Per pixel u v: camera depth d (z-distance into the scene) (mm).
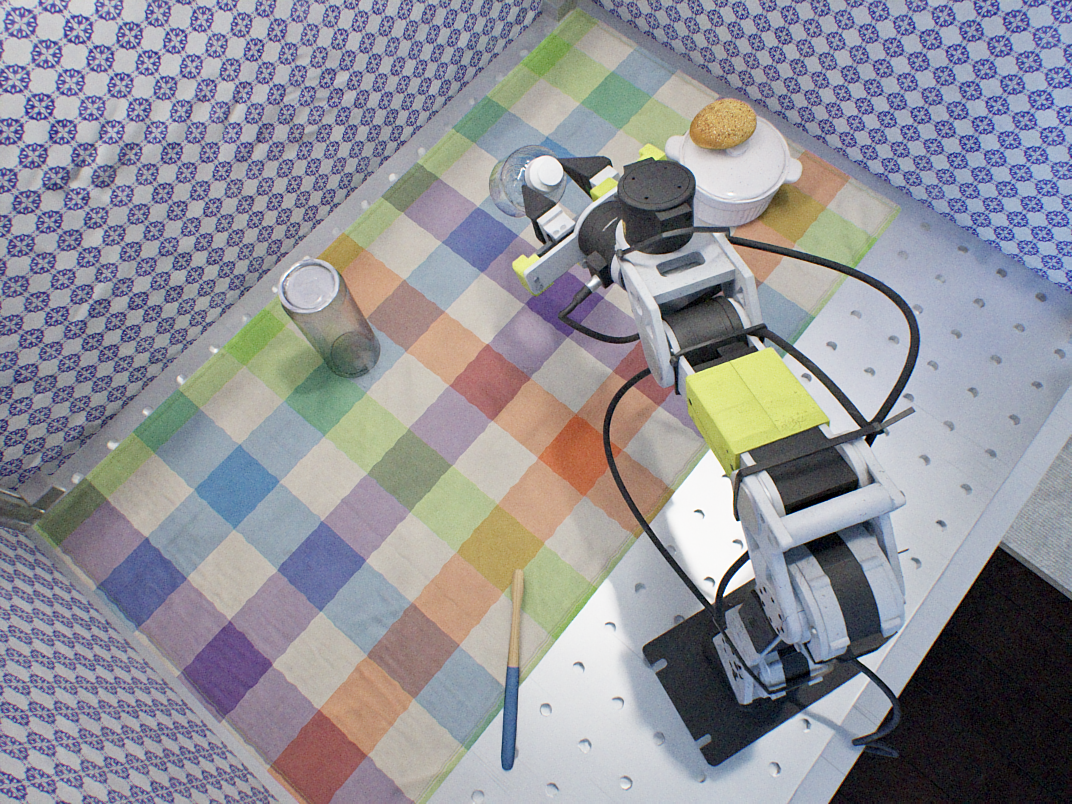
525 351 944
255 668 831
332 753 800
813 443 507
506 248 993
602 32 1105
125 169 736
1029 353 924
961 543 852
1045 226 900
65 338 803
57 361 814
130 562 873
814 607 484
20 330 755
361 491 892
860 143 990
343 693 819
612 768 788
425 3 918
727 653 708
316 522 881
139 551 877
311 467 903
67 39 622
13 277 714
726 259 595
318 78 857
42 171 673
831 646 487
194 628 847
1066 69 752
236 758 798
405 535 873
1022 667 1568
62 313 781
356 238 1004
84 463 915
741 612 644
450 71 1034
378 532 875
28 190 674
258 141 845
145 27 667
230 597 856
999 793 1495
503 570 857
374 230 1008
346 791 788
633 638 829
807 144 1032
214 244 887
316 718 812
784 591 492
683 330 585
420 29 938
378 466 901
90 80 657
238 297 977
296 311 779
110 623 851
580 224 688
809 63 949
